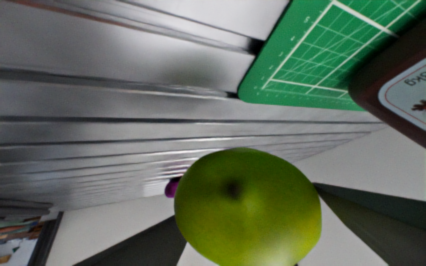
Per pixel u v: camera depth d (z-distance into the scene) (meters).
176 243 0.065
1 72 0.073
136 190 0.414
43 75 0.080
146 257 0.053
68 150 0.141
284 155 0.386
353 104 0.172
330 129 0.254
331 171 0.435
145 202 0.584
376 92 0.099
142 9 0.064
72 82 0.082
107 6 0.061
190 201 0.051
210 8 0.061
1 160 0.133
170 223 0.067
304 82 0.115
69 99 0.088
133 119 0.125
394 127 0.100
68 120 0.108
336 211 0.050
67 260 0.426
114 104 0.099
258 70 0.094
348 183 0.397
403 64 0.083
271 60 0.089
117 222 0.517
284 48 0.083
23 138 0.111
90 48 0.065
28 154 0.133
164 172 0.299
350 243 0.398
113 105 0.099
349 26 0.078
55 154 0.143
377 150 0.342
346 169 0.400
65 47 0.063
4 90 0.075
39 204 0.305
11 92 0.076
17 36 0.056
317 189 0.060
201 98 0.111
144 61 0.076
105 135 0.130
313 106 0.156
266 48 0.080
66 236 0.459
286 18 0.068
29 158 0.140
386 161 0.330
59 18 0.054
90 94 0.087
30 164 0.151
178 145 0.183
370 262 0.361
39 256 0.401
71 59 0.068
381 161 0.337
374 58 0.097
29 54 0.062
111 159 0.181
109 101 0.095
